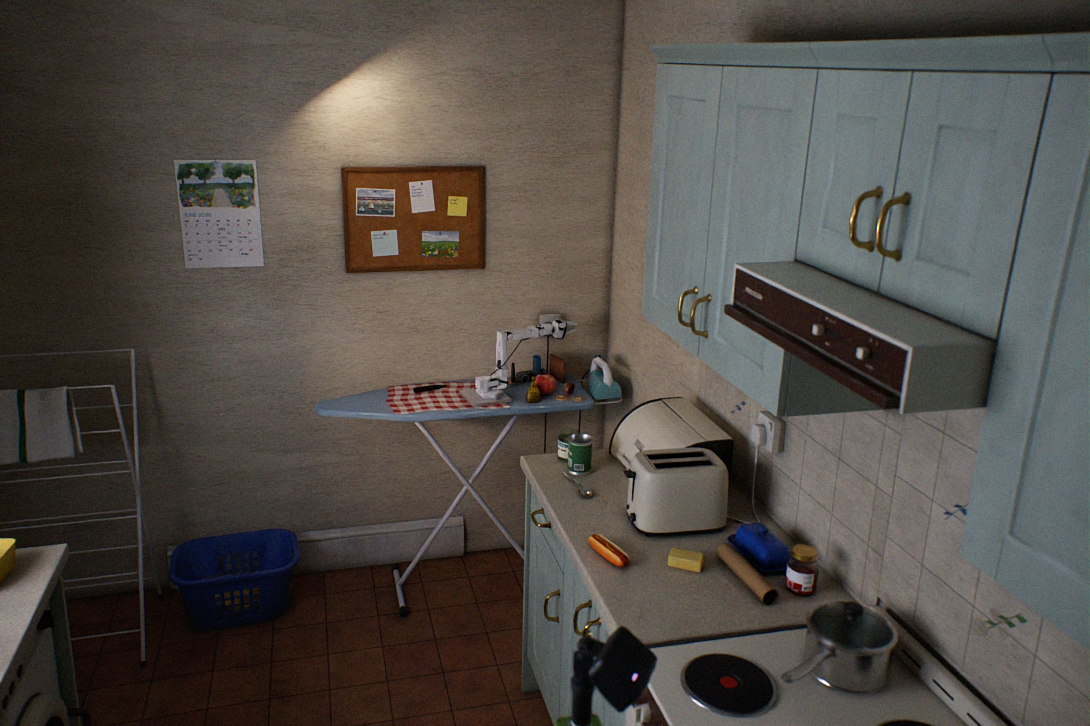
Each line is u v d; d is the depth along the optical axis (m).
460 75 3.474
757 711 1.832
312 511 3.873
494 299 3.776
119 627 3.564
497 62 3.492
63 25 3.131
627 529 2.504
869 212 1.572
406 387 3.669
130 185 3.323
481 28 3.441
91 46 3.167
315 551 3.908
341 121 3.423
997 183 1.290
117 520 3.687
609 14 3.537
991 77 1.294
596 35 3.549
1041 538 1.258
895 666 1.987
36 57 3.141
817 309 1.505
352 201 3.511
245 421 3.686
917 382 1.298
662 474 2.417
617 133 3.686
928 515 1.938
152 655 3.403
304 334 3.634
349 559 3.958
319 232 3.527
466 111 3.519
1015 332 1.271
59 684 2.493
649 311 2.595
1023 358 1.260
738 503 2.664
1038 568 1.260
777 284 1.627
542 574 2.892
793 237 1.815
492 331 3.817
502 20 3.450
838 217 1.668
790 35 2.383
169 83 3.253
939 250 1.415
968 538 1.385
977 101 1.321
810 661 1.838
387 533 3.967
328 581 3.871
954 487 1.856
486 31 3.448
